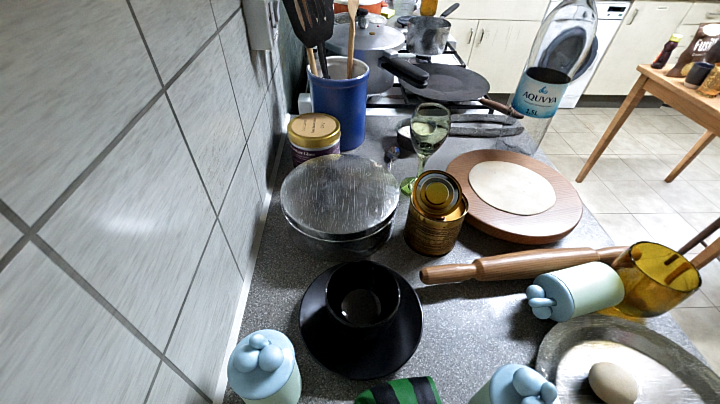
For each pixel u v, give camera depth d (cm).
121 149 20.3
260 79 54.2
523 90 59.8
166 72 25.4
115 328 19.6
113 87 19.6
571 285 39.6
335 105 61.6
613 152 235.4
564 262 45.5
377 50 75.5
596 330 40.8
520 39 238.4
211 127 34.1
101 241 18.5
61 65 15.9
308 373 37.0
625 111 171.4
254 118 50.5
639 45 244.7
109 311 19.1
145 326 22.6
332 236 43.6
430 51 107.2
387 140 73.2
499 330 41.4
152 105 23.6
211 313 33.8
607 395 33.9
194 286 30.0
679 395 36.3
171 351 26.0
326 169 52.8
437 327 41.5
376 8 128.8
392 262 48.7
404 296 42.7
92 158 17.9
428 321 42.0
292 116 79.8
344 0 124.0
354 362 36.5
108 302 19.1
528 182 57.1
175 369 26.5
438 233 45.6
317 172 52.2
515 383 27.2
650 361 39.0
